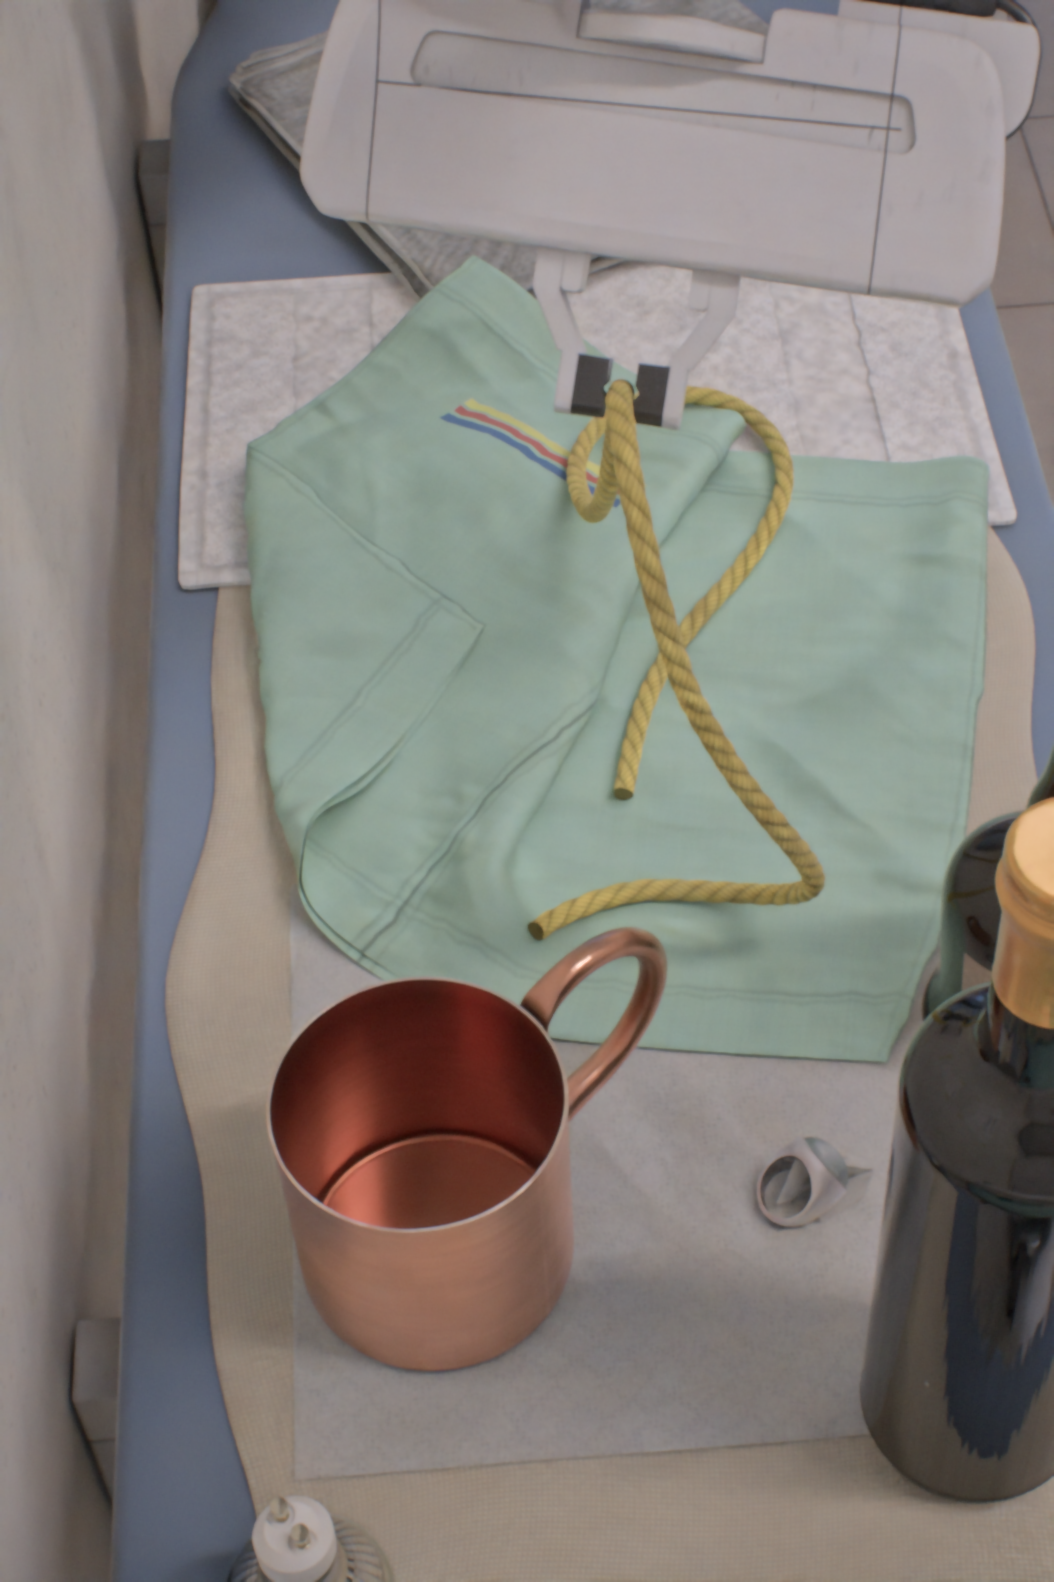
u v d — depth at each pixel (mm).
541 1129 805
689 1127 839
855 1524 750
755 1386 779
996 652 970
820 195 717
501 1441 770
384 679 969
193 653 989
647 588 722
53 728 898
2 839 792
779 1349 786
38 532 899
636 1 1237
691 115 720
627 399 735
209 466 1053
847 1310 794
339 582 997
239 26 1263
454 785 933
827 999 865
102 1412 829
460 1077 812
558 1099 769
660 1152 834
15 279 892
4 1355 736
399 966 884
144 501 1188
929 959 874
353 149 727
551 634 961
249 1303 805
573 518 1002
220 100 1224
